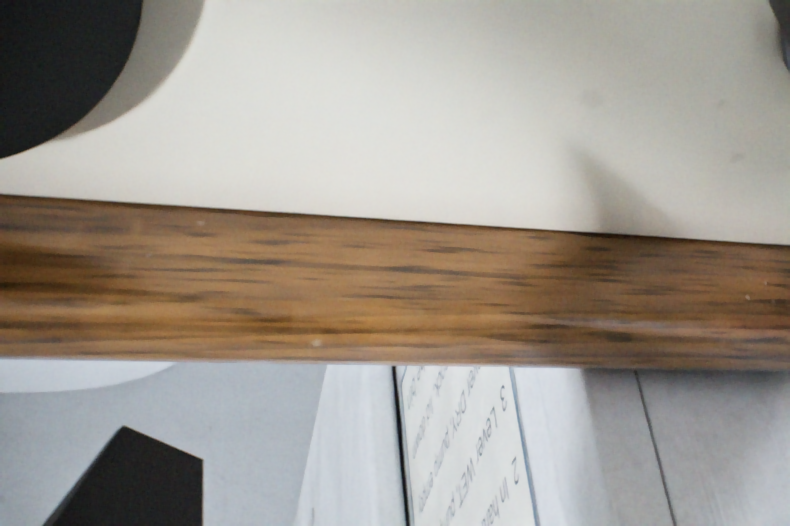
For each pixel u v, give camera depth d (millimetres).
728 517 230
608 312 226
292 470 1013
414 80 193
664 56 200
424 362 218
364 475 443
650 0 189
